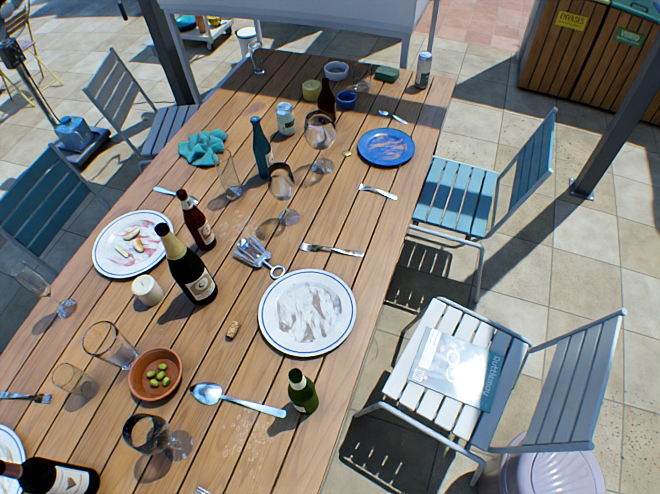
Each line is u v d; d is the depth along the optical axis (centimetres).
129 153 255.0
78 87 308.4
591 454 112.5
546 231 211.2
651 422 154.5
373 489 146.2
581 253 202.9
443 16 356.3
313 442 86.2
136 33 359.0
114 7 406.5
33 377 94.7
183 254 89.1
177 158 138.1
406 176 130.2
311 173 131.9
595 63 245.6
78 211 227.8
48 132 275.0
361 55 314.3
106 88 167.0
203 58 320.7
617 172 236.9
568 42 243.1
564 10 225.7
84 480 75.6
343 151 136.7
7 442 84.1
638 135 258.3
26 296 195.8
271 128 145.6
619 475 144.1
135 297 107.2
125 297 107.3
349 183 129.0
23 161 258.0
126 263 113.0
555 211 219.0
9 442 84.1
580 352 100.2
